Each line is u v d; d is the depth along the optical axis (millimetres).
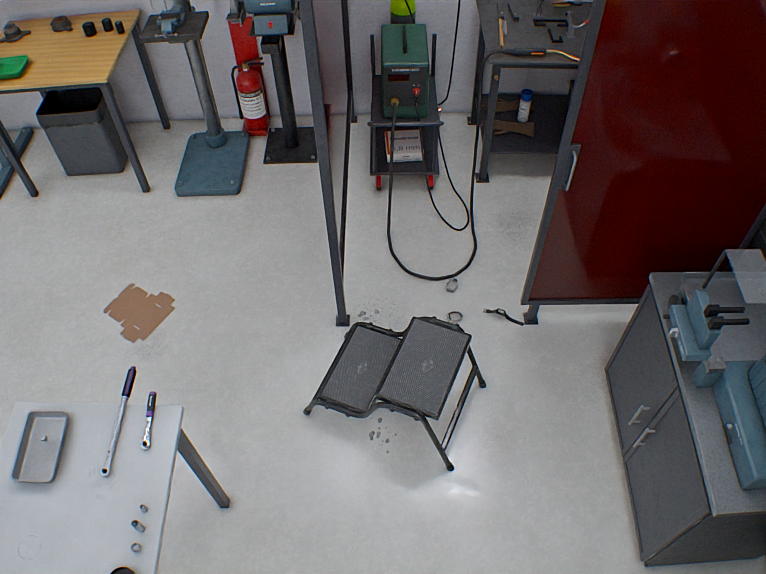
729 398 1938
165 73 3940
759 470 1781
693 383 2076
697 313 1964
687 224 2554
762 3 1744
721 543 2191
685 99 2047
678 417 2112
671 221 2542
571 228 2592
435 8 3574
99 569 1719
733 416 1908
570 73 3907
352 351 2915
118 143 3872
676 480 2110
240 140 4007
